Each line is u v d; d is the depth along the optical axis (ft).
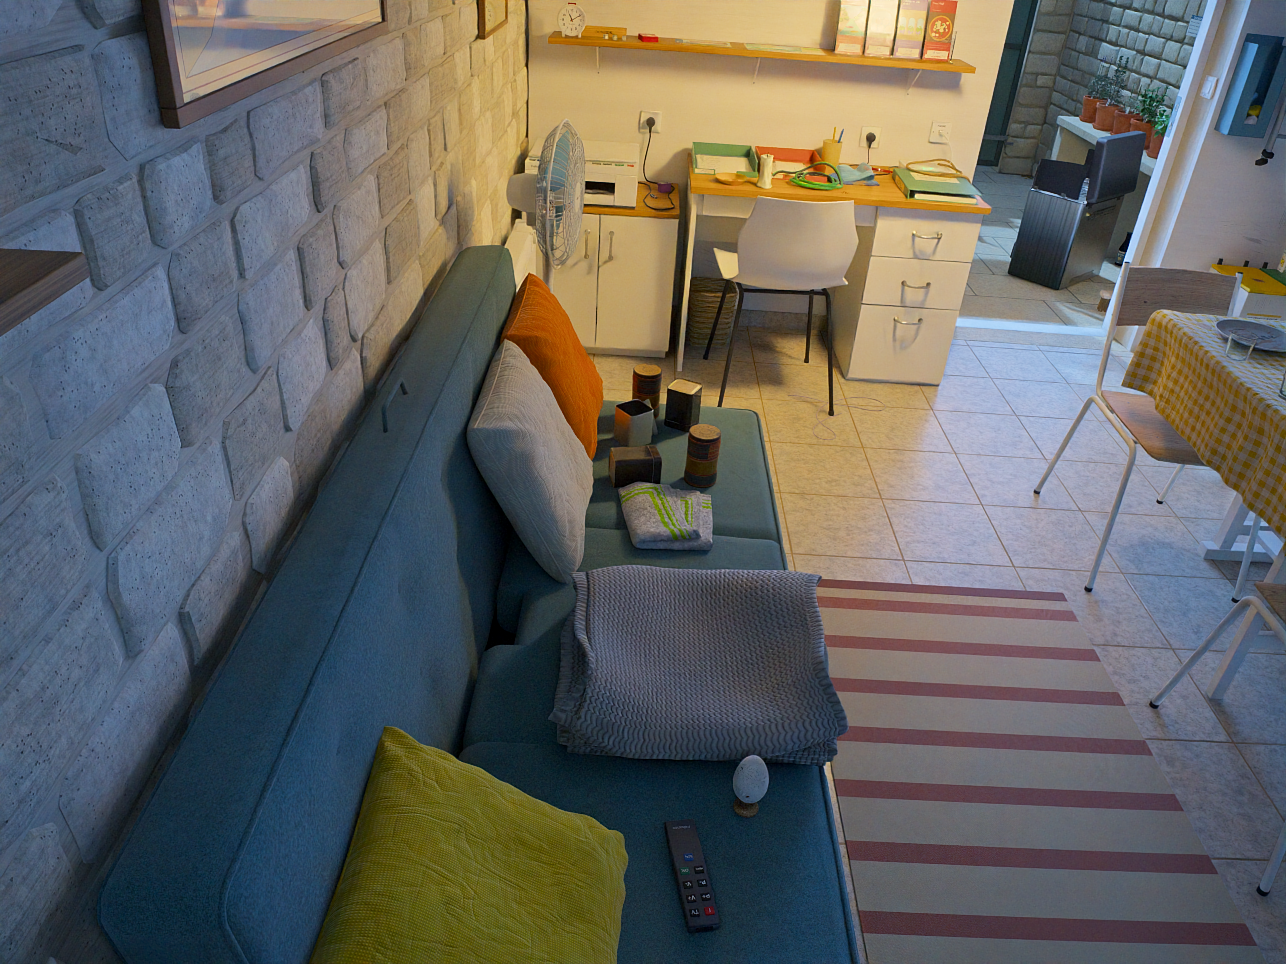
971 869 6.056
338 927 3.168
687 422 7.965
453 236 7.985
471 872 3.547
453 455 5.527
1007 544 9.319
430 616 4.847
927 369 12.201
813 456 10.606
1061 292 15.925
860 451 10.766
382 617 4.081
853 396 11.979
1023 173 23.402
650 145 12.456
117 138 2.811
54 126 2.456
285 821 3.018
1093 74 20.277
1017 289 15.906
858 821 6.345
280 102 4.045
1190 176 12.431
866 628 8.080
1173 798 6.631
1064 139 19.489
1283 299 12.061
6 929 2.456
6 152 2.287
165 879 2.664
